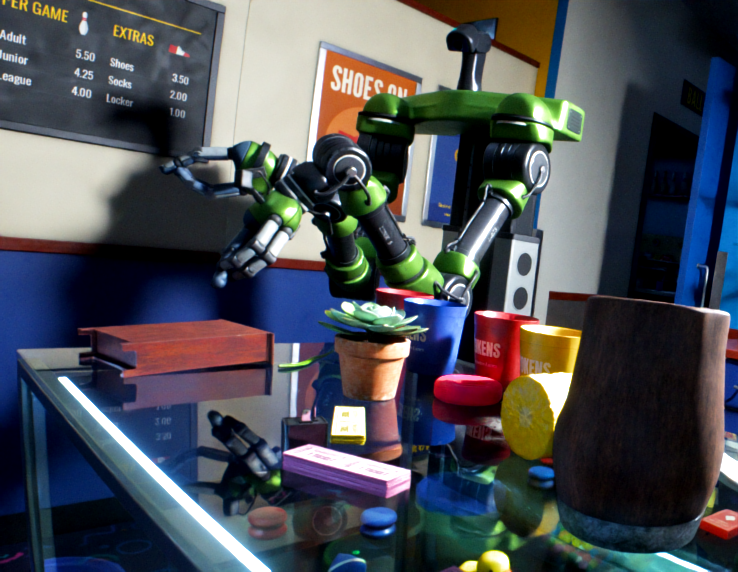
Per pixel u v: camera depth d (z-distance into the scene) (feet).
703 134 8.381
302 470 1.488
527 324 2.720
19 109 4.695
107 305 5.671
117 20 5.176
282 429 1.588
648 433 1.308
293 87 6.861
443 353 2.861
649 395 1.308
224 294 6.692
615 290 12.514
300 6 6.682
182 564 1.107
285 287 7.311
